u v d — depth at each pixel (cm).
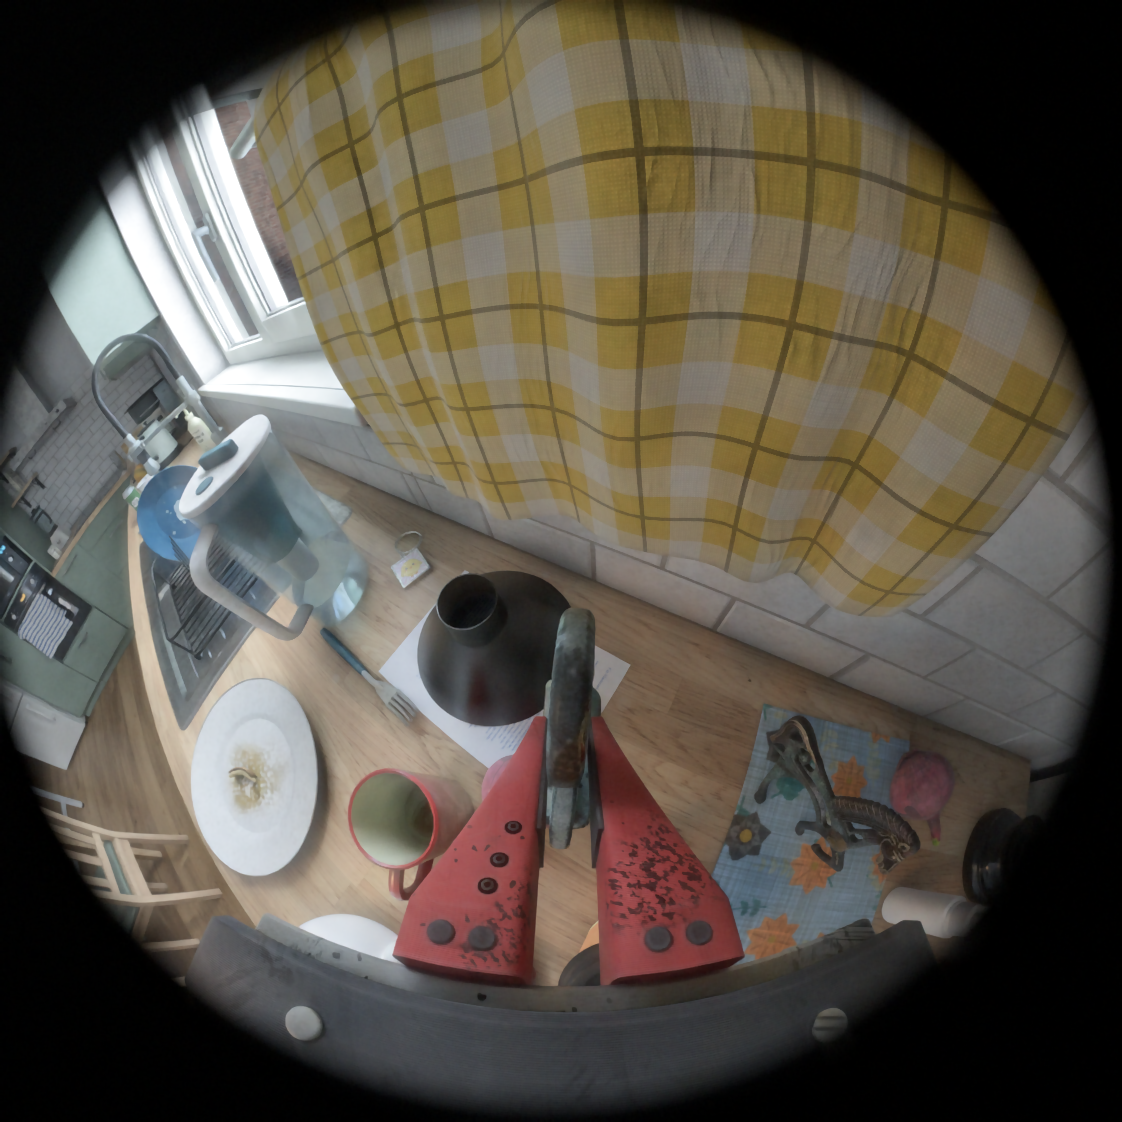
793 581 23.8
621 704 33.0
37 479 84.3
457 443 21.6
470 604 42.0
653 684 33.7
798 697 29.8
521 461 19.2
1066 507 5.8
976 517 6.9
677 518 16.8
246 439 27.3
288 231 12.1
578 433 15.8
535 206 8.3
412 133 6.5
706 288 8.1
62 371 79.8
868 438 9.3
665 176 5.5
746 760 27.5
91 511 117.4
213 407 101.9
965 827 14.6
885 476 9.3
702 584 31.0
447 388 16.6
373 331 15.7
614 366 11.0
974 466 6.0
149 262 44.6
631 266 7.9
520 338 13.5
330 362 20.0
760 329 8.6
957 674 17.6
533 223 8.9
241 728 33.8
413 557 47.0
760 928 17.2
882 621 20.5
